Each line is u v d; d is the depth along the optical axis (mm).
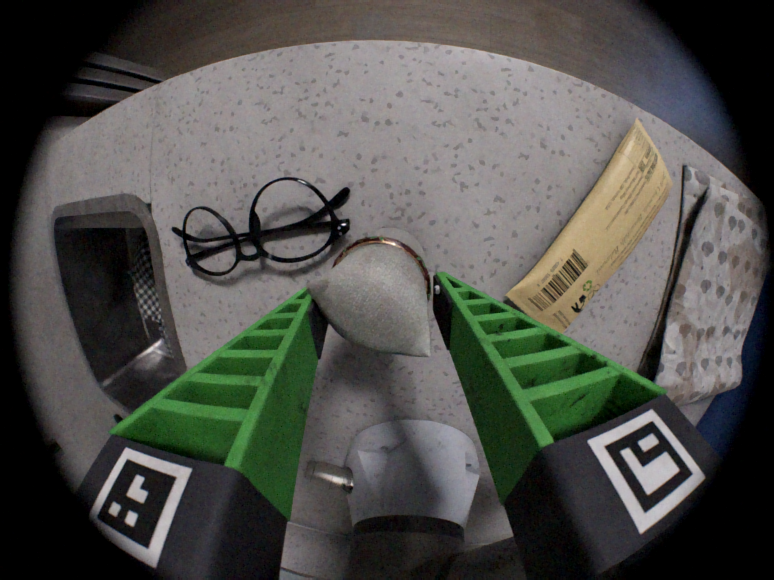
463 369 75
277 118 144
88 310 283
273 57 129
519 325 70
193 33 782
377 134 144
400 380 198
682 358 149
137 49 781
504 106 131
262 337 69
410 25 775
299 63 131
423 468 170
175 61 838
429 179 150
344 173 153
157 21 720
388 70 130
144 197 168
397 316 86
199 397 51
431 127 140
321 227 161
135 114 143
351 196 158
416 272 96
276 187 159
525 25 711
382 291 85
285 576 237
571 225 137
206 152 154
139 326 416
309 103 140
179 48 810
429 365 191
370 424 217
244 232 171
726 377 142
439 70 127
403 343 89
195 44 809
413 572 97
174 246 180
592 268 139
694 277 139
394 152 147
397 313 86
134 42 757
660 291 154
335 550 298
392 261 90
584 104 122
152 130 149
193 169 158
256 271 179
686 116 678
